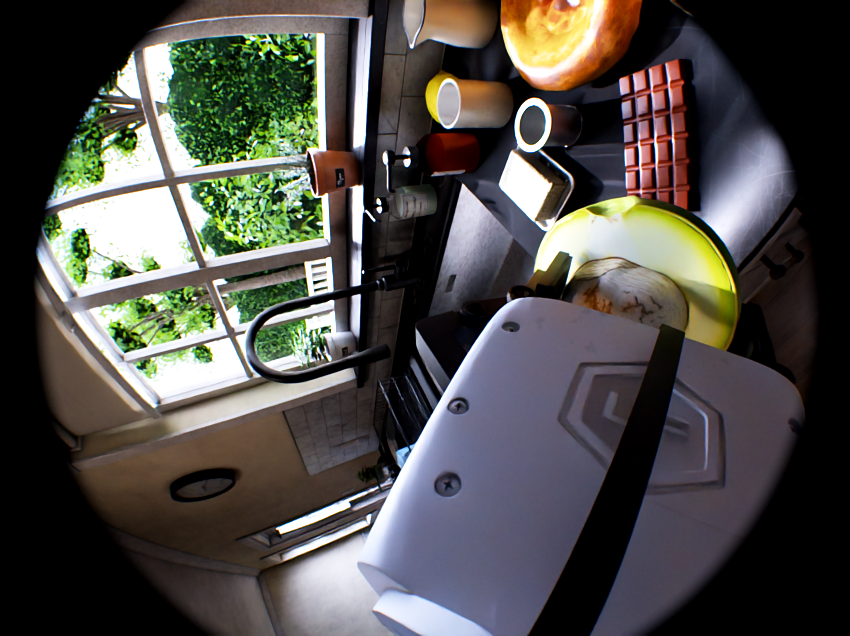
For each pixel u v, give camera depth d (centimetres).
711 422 7.4
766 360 10.9
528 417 7.9
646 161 35.2
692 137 30.8
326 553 468.0
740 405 7.7
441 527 6.2
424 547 5.9
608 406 8.0
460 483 6.9
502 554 5.6
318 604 423.2
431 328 14.0
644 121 34.0
